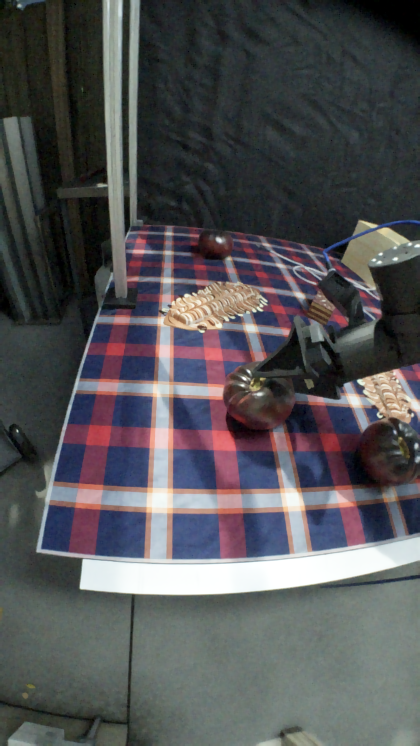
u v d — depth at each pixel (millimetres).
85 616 780
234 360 414
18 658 662
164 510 276
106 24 145
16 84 784
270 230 771
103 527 261
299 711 589
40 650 691
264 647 737
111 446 316
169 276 561
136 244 666
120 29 155
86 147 1121
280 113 478
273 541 260
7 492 1017
